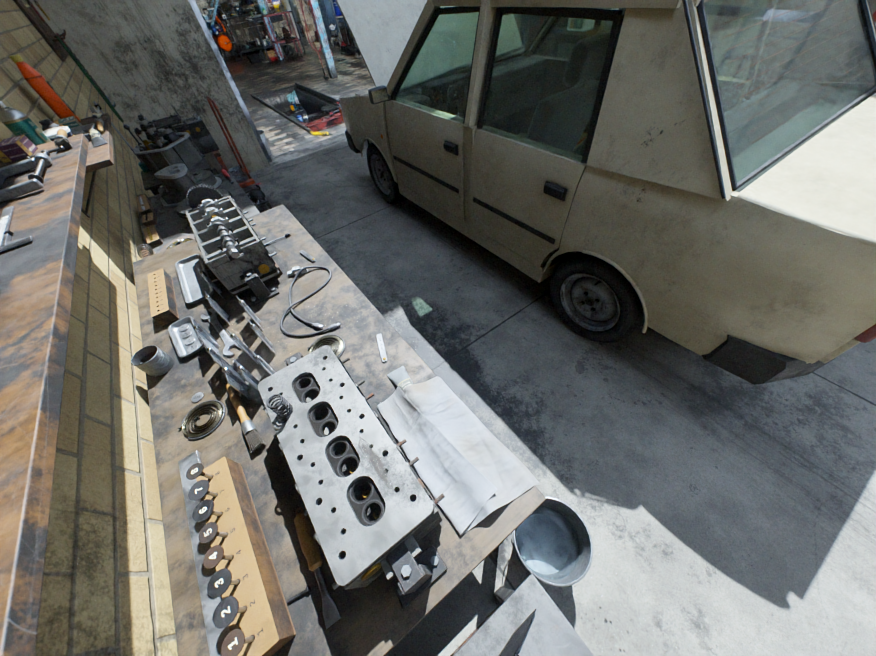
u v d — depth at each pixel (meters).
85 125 1.329
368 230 2.858
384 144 2.525
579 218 1.432
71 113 1.407
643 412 1.555
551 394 1.663
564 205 1.463
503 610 0.549
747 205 0.977
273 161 4.155
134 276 1.179
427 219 2.880
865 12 1.350
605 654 1.050
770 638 1.037
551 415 1.591
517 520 0.564
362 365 0.815
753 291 1.048
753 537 1.207
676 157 1.059
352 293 0.998
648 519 1.275
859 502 1.244
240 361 0.863
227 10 9.911
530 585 0.567
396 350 0.836
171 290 1.072
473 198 1.959
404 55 1.921
